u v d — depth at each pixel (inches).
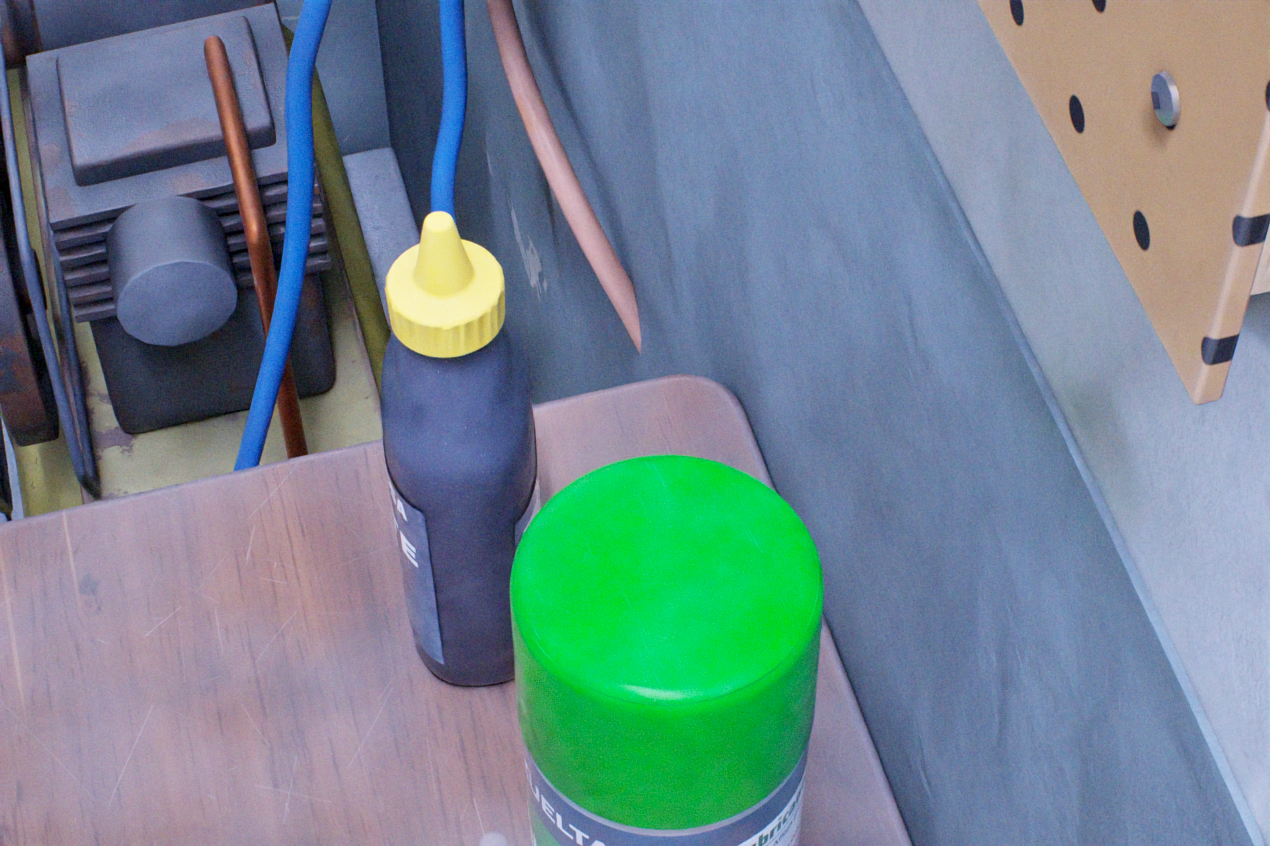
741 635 18.99
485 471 24.34
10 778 26.66
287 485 29.23
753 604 19.17
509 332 25.07
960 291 20.48
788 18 23.98
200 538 28.74
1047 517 19.50
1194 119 12.92
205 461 47.76
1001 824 22.70
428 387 24.08
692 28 28.30
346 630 27.93
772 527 19.63
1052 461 19.08
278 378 38.54
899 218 21.78
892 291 22.52
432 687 27.45
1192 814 17.56
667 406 29.97
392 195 67.90
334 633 27.91
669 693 18.68
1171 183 13.44
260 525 28.86
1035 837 21.68
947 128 20.10
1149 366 16.82
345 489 29.19
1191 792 17.49
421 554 25.41
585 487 19.89
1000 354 19.79
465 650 26.71
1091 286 17.61
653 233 33.48
